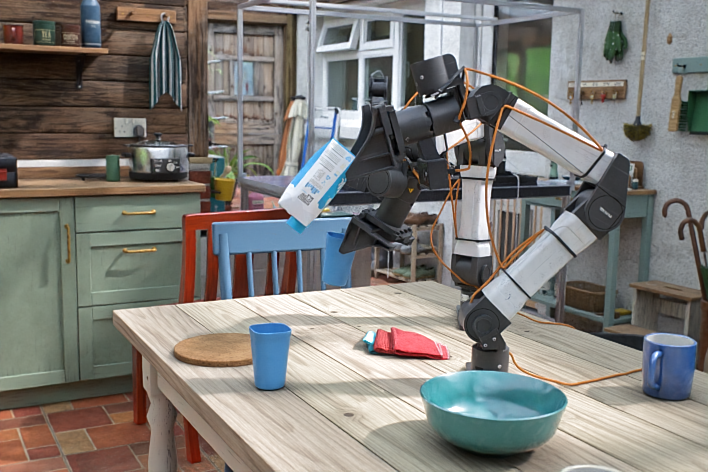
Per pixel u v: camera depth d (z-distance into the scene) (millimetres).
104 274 3427
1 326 3267
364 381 1422
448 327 1790
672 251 4048
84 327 3411
